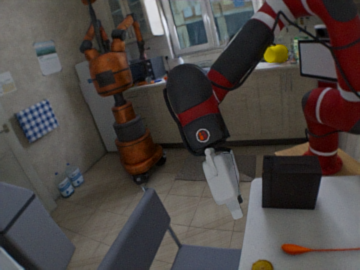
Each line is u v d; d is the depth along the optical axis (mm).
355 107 437
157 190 1923
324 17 333
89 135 2705
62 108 2285
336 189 491
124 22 1653
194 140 345
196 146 345
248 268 381
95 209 1842
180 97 372
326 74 615
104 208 1832
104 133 2802
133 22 1804
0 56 1498
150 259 540
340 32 329
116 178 2292
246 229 480
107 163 2702
